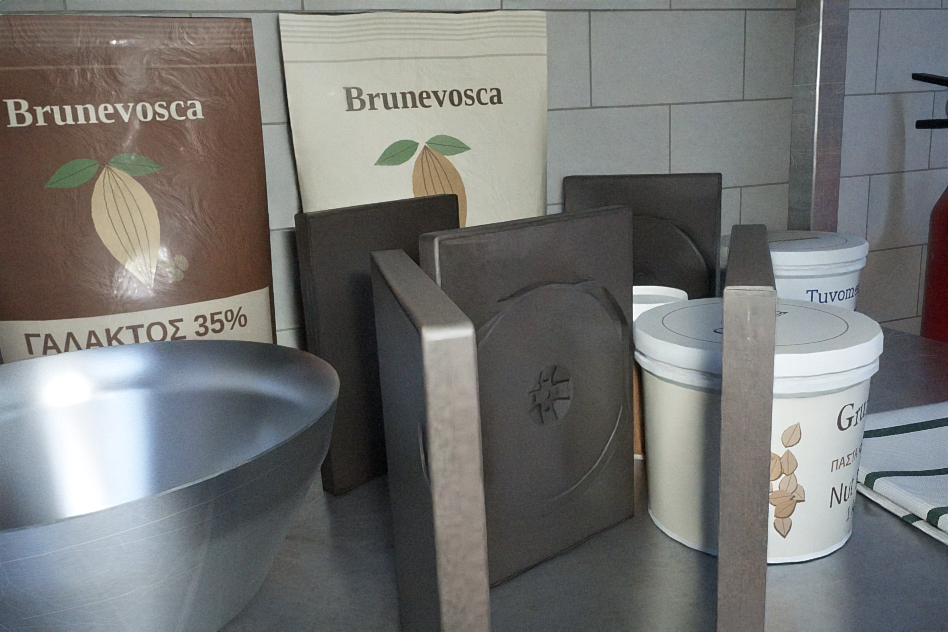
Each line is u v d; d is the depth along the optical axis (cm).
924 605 38.1
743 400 22.6
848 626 36.8
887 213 102.7
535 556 42.9
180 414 50.9
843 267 66.8
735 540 23.7
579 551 44.5
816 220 89.6
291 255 77.1
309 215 48.6
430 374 19.6
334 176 62.6
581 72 83.8
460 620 21.3
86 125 56.4
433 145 63.6
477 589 21.2
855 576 40.7
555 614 38.9
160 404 51.1
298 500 37.3
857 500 48.5
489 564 40.8
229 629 39.2
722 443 23.1
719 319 45.9
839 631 36.5
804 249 67.2
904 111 100.2
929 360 74.0
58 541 27.8
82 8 66.9
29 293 55.6
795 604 38.7
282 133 74.5
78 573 28.7
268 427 48.4
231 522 32.2
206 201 59.4
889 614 37.5
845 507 42.8
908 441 53.9
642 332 44.2
